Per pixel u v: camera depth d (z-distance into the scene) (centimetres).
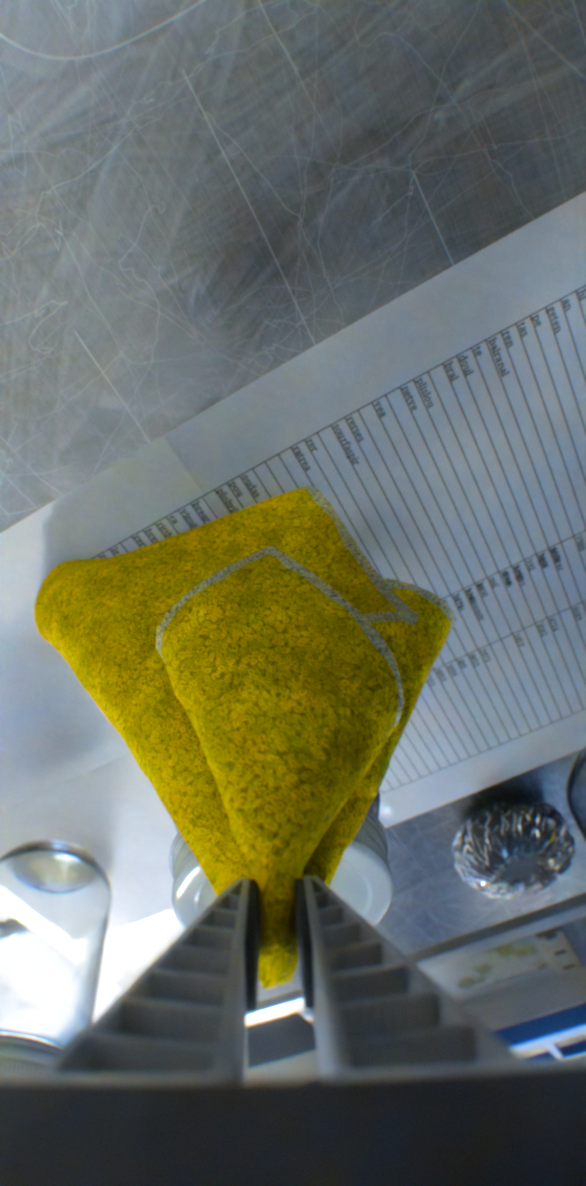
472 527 28.7
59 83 19.5
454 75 19.9
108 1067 7.6
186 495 27.2
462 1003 73.4
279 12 18.9
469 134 20.8
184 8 18.7
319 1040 9.9
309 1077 54.4
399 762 36.4
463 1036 7.6
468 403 25.7
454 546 29.1
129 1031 8.5
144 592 22.6
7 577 28.9
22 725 33.6
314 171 21.2
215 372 24.6
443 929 46.2
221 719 15.5
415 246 22.6
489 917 45.7
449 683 33.5
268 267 22.7
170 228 21.9
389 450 26.6
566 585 30.6
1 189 21.0
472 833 38.1
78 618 23.1
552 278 23.3
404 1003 8.5
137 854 39.8
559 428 26.4
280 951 12.9
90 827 38.2
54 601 24.8
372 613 19.7
